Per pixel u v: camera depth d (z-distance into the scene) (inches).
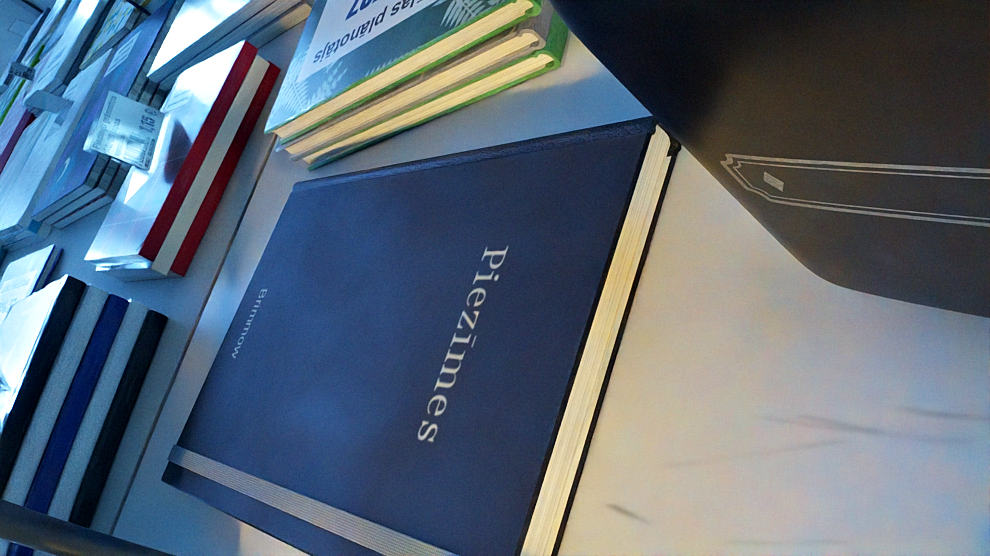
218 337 15.98
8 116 50.08
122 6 37.13
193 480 12.78
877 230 5.41
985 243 4.85
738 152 5.32
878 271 6.07
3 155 43.79
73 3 53.24
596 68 11.35
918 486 6.09
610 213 8.93
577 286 8.77
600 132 9.69
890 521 6.12
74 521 16.20
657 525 7.50
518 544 7.76
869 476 6.39
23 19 142.60
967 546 5.64
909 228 5.16
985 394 6.04
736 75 4.44
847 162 4.75
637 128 9.29
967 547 5.64
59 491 16.10
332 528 9.78
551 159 10.11
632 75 5.07
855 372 6.86
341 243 12.94
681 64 4.61
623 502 7.86
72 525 11.30
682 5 4.11
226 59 20.38
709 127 5.19
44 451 16.14
